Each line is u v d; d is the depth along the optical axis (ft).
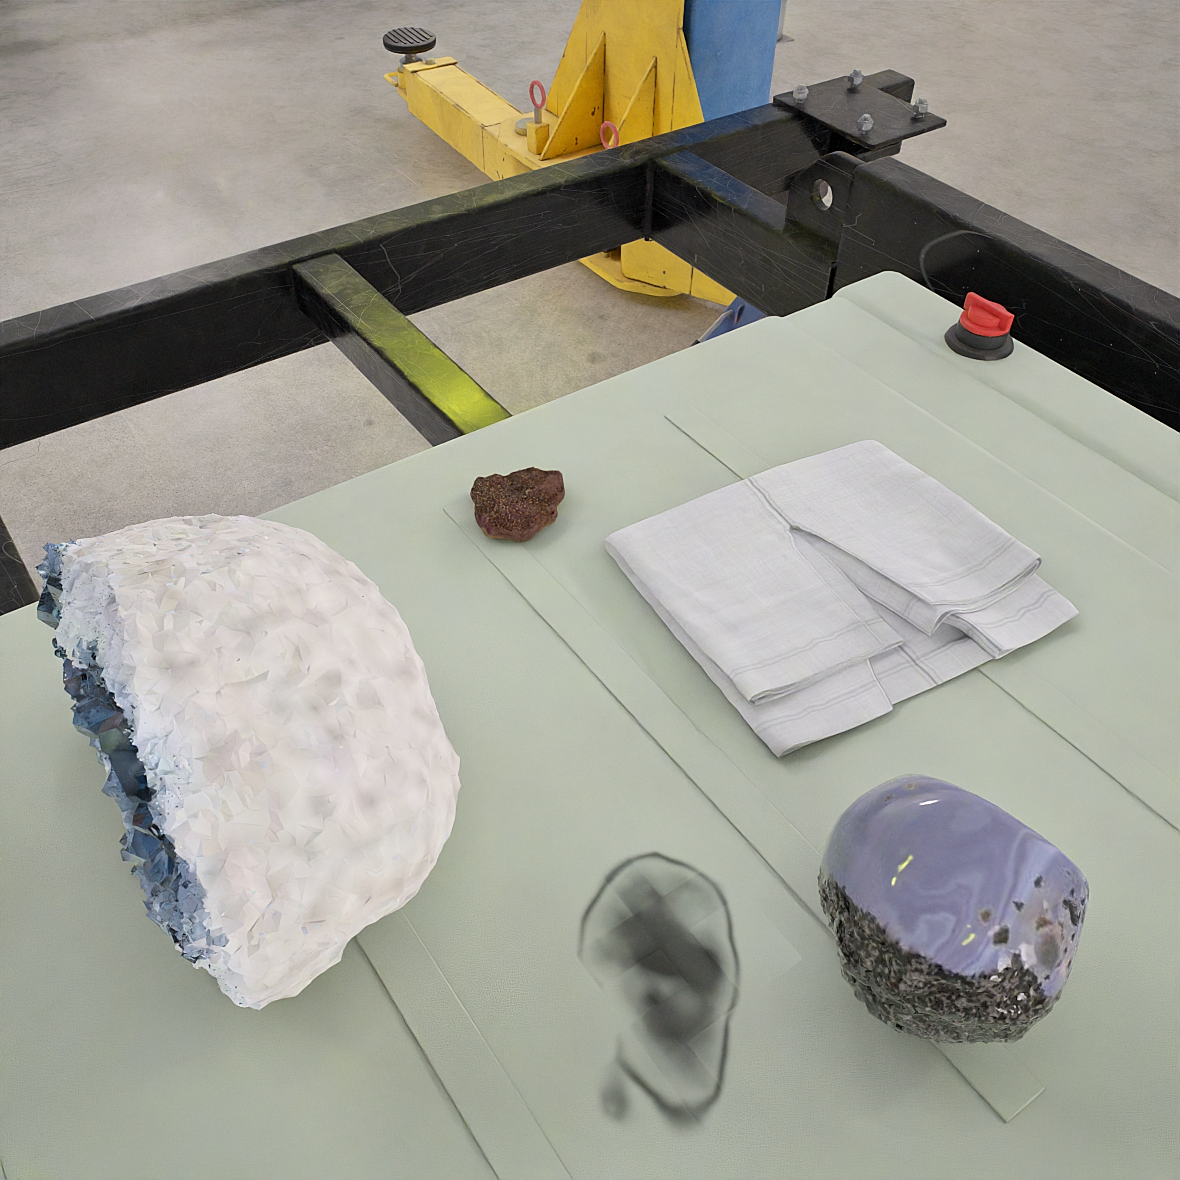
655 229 4.320
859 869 1.429
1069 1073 1.521
